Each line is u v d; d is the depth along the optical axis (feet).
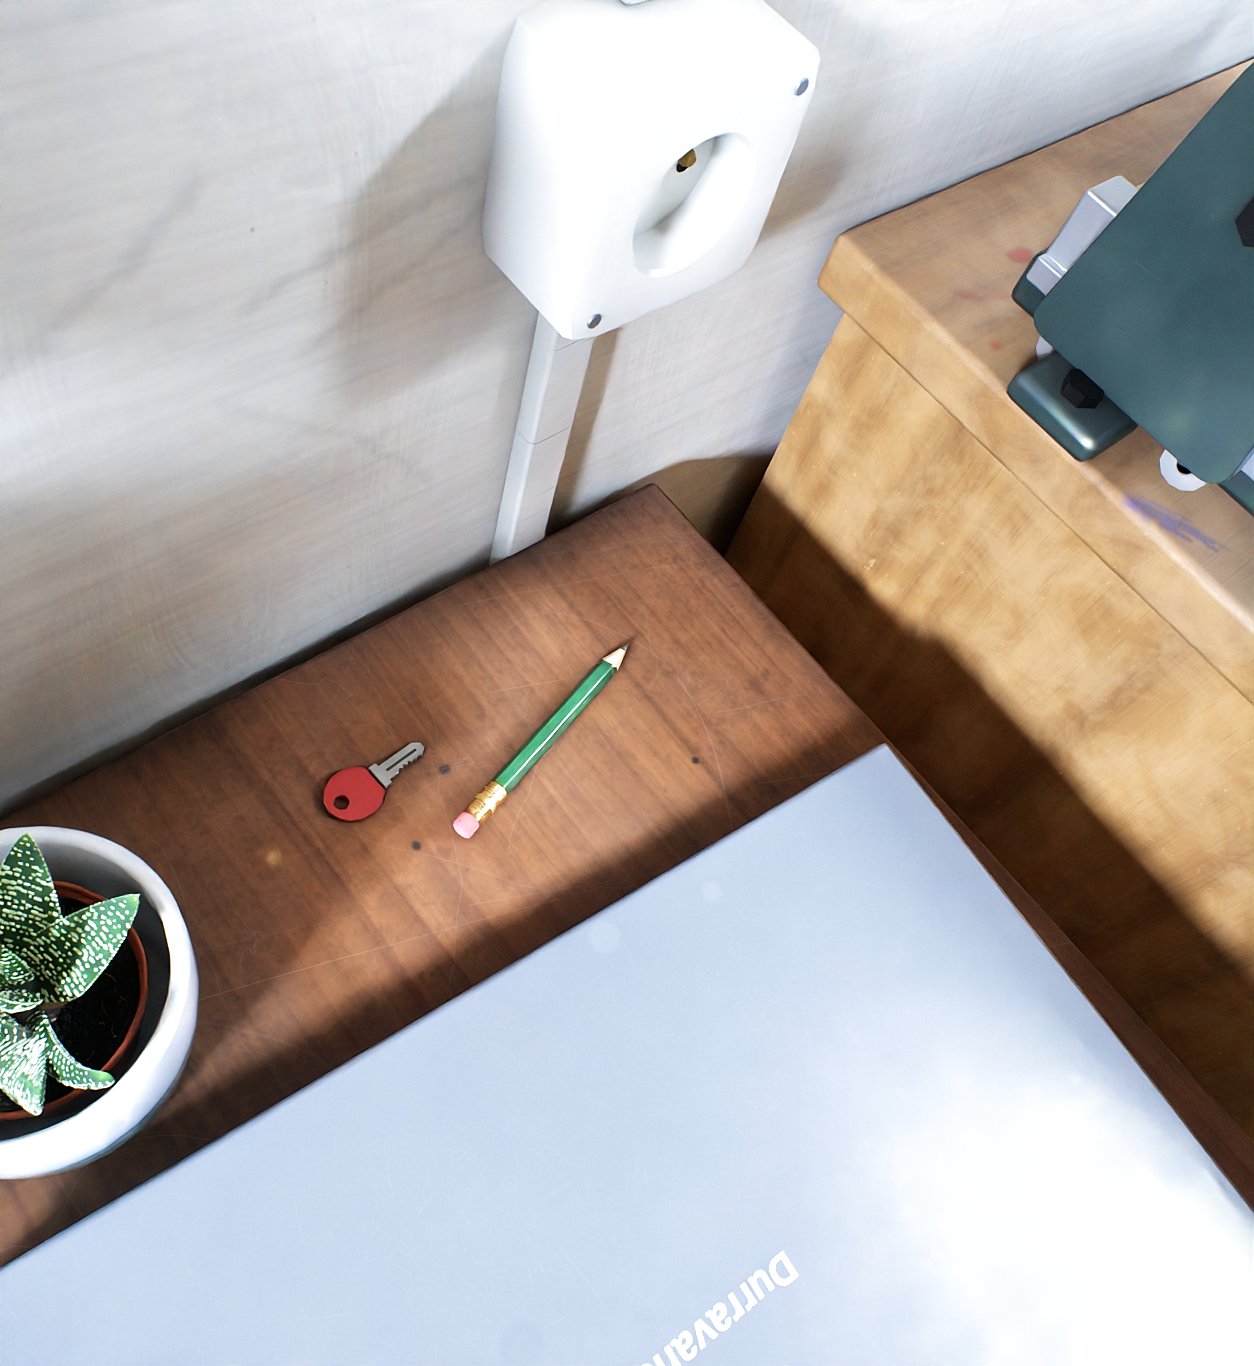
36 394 0.840
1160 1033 1.696
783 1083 1.129
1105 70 1.609
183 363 0.910
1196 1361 1.079
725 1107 1.105
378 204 0.914
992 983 1.231
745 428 1.759
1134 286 1.203
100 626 1.100
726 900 1.215
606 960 1.154
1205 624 1.276
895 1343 1.032
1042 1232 1.109
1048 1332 1.064
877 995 1.197
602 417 1.432
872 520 1.664
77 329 0.819
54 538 0.967
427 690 1.352
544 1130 1.060
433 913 1.218
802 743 1.425
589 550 1.507
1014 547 1.484
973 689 1.664
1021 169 1.584
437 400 1.174
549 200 0.920
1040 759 1.625
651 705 1.407
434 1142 1.035
